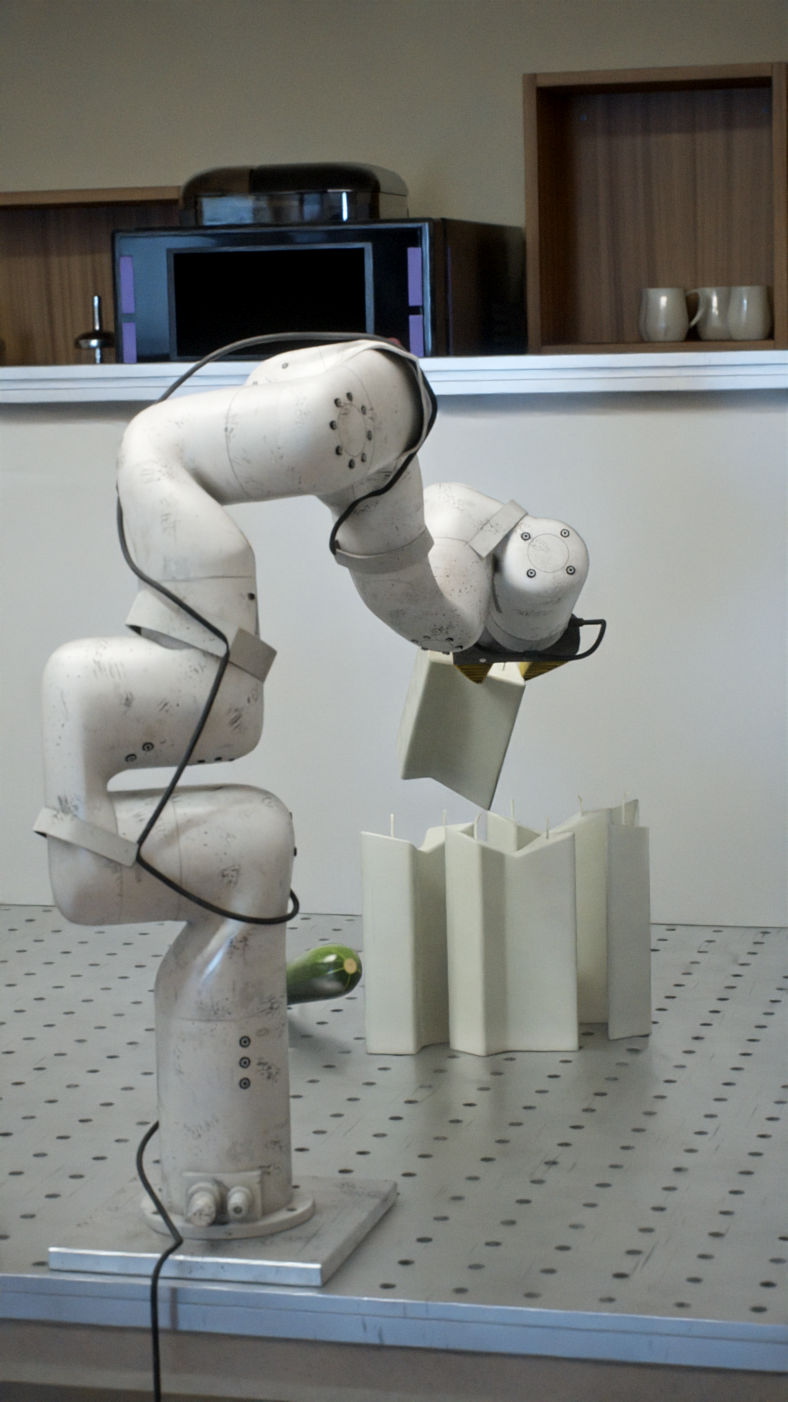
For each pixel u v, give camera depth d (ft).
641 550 10.099
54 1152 7.634
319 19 13.346
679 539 10.060
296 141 13.449
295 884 10.597
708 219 13.013
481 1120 7.833
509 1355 6.413
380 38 13.292
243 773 10.591
